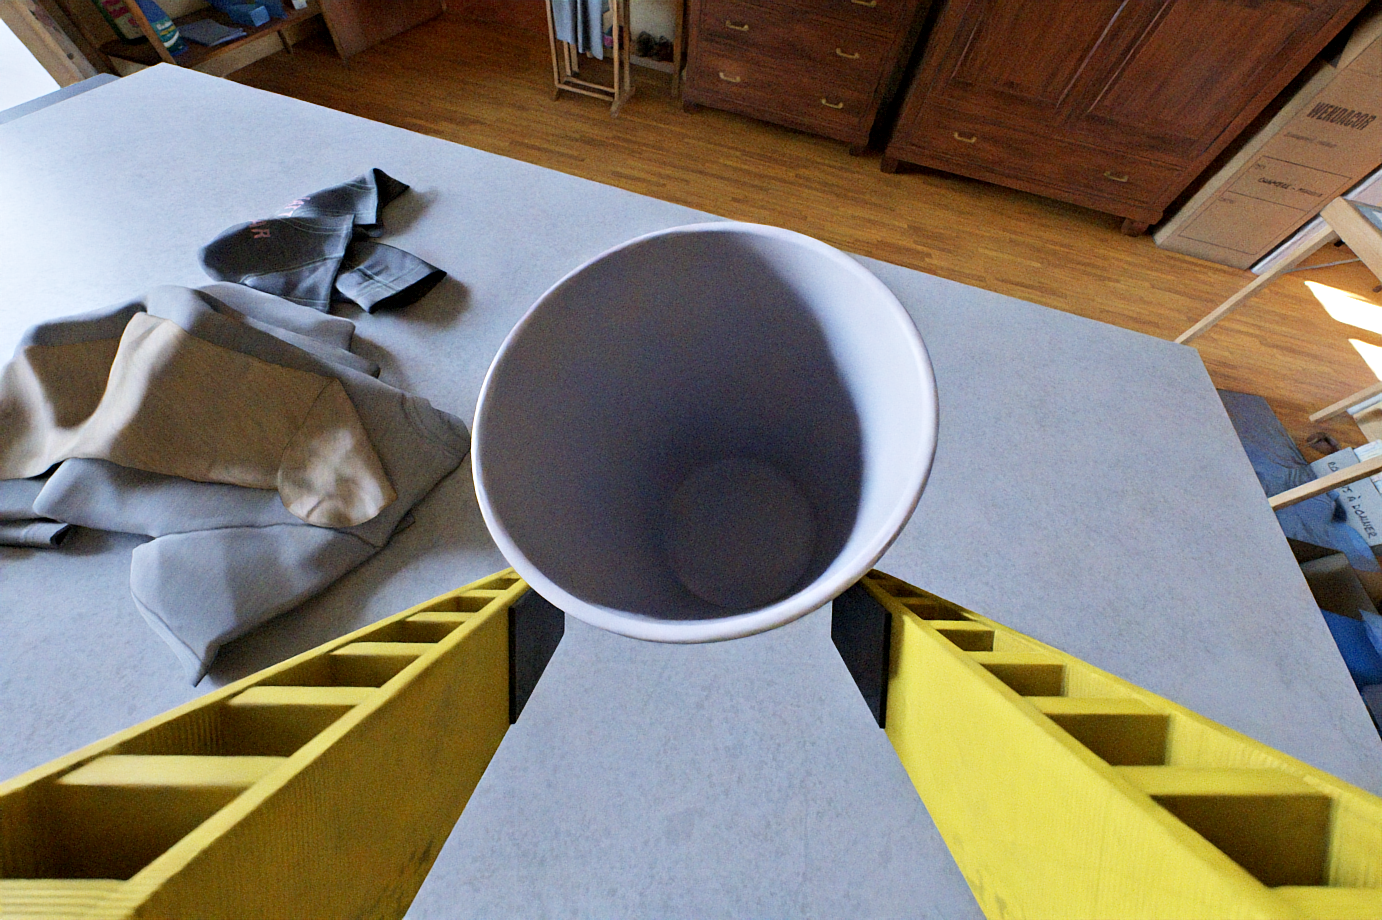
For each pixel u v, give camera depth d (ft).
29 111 1.642
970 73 6.910
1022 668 0.170
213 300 1.121
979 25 6.484
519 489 0.289
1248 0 5.760
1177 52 6.243
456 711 0.173
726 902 0.766
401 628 0.195
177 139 1.648
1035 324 1.709
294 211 1.440
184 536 0.886
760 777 0.863
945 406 1.429
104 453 0.913
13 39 3.986
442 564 0.993
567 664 0.922
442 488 1.083
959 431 1.382
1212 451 1.473
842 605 0.287
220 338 0.983
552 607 0.278
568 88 7.993
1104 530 1.258
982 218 7.833
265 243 1.331
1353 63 5.871
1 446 0.956
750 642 0.988
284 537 0.934
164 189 1.502
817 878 0.797
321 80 7.495
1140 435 1.470
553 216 1.687
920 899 0.799
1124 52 6.351
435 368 1.262
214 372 0.979
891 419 0.288
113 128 1.635
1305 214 7.204
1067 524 1.253
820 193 7.595
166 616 0.818
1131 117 6.886
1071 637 1.085
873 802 0.865
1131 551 1.233
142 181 1.509
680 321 0.379
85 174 1.493
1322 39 5.857
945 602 0.232
